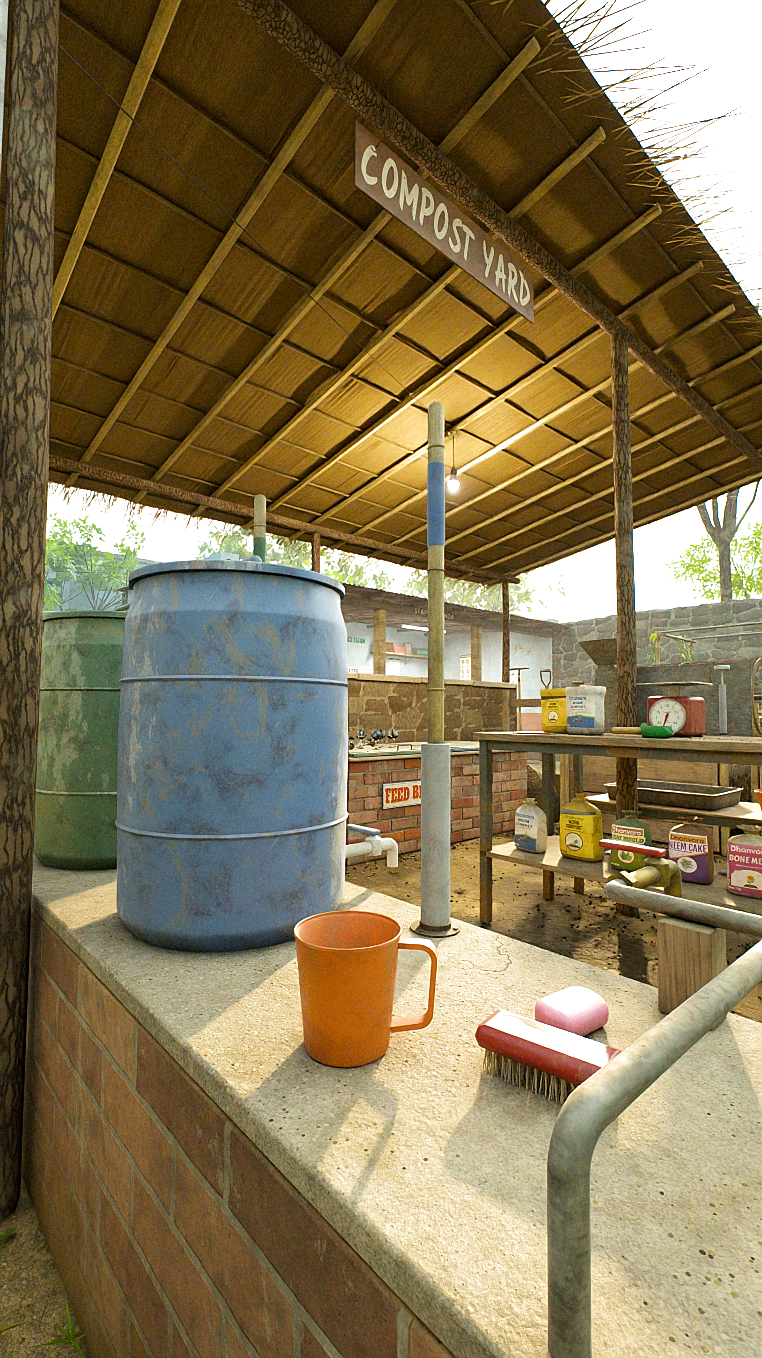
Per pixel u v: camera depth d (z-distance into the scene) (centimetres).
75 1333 84.0
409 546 531.2
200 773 85.5
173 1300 62.0
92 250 220.1
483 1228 40.3
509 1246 38.9
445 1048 62.0
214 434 341.3
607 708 286.3
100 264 228.5
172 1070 64.2
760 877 186.9
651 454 412.6
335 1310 42.5
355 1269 41.1
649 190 220.7
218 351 277.9
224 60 168.8
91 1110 83.4
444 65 175.7
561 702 251.9
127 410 312.6
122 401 299.3
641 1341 33.0
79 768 129.9
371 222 222.3
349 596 798.8
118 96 175.6
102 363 278.3
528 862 236.0
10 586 106.1
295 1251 46.4
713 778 378.9
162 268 233.1
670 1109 52.6
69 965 93.8
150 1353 65.8
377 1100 53.6
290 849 89.2
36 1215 103.9
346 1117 51.3
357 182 171.2
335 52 164.3
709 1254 38.4
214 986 75.8
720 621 913.4
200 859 85.1
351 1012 58.1
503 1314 34.5
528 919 257.0
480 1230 40.1
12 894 104.6
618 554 272.8
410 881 314.3
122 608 150.9
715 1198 42.9
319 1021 58.8
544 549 571.3
